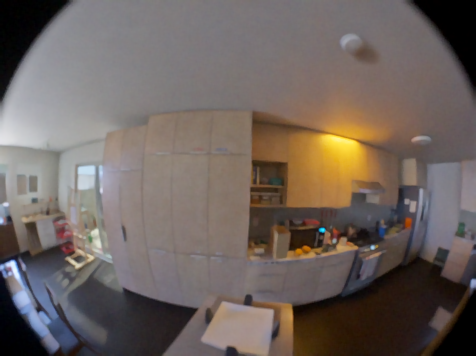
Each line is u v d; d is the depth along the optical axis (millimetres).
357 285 1379
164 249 1306
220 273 1338
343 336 734
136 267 1301
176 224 1300
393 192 1699
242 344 362
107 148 1226
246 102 1146
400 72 281
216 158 1289
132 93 801
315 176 1616
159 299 1401
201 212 1304
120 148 1237
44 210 1199
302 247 1514
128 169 1232
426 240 1301
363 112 907
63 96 382
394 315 591
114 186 1252
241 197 1312
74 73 278
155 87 808
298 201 1620
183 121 1259
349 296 1379
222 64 661
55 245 1258
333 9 167
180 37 405
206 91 964
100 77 468
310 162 1606
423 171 1451
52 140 945
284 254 1358
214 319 501
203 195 1298
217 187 1300
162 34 354
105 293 1083
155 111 1203
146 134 1247
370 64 378
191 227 1307
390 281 1270
